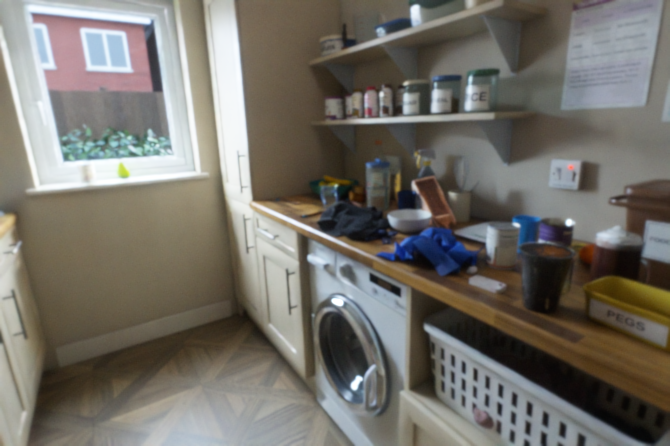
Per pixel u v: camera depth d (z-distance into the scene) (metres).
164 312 2.317
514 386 0.801
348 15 1.902
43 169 1.952
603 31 0.999
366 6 1.776
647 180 0.973
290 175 1.987
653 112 0.940
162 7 2.106
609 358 0.578
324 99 1.920
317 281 1.511
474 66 1.344
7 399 1.272
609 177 1.045
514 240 0.910
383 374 1.174
